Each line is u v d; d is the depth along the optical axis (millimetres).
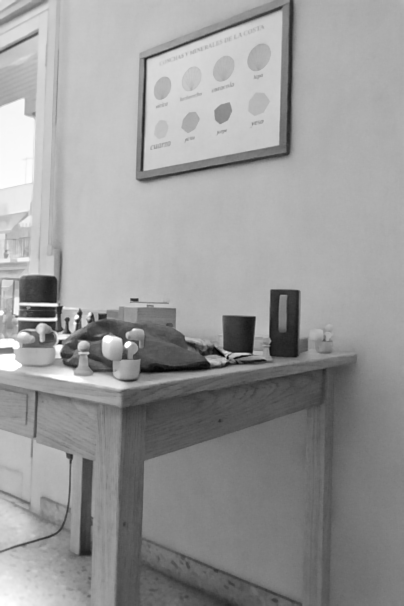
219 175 1557
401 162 1227
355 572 1257
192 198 1618
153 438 742
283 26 1416
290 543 1367
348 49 1320
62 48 2060
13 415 834
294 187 1400
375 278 1255
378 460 1234
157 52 1708
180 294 1634
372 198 1267
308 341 1357
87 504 1747
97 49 1928
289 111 1409
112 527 678
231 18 1526
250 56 1493
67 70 2035
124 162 1815
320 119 1360
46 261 2017
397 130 1236
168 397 692
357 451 1266
